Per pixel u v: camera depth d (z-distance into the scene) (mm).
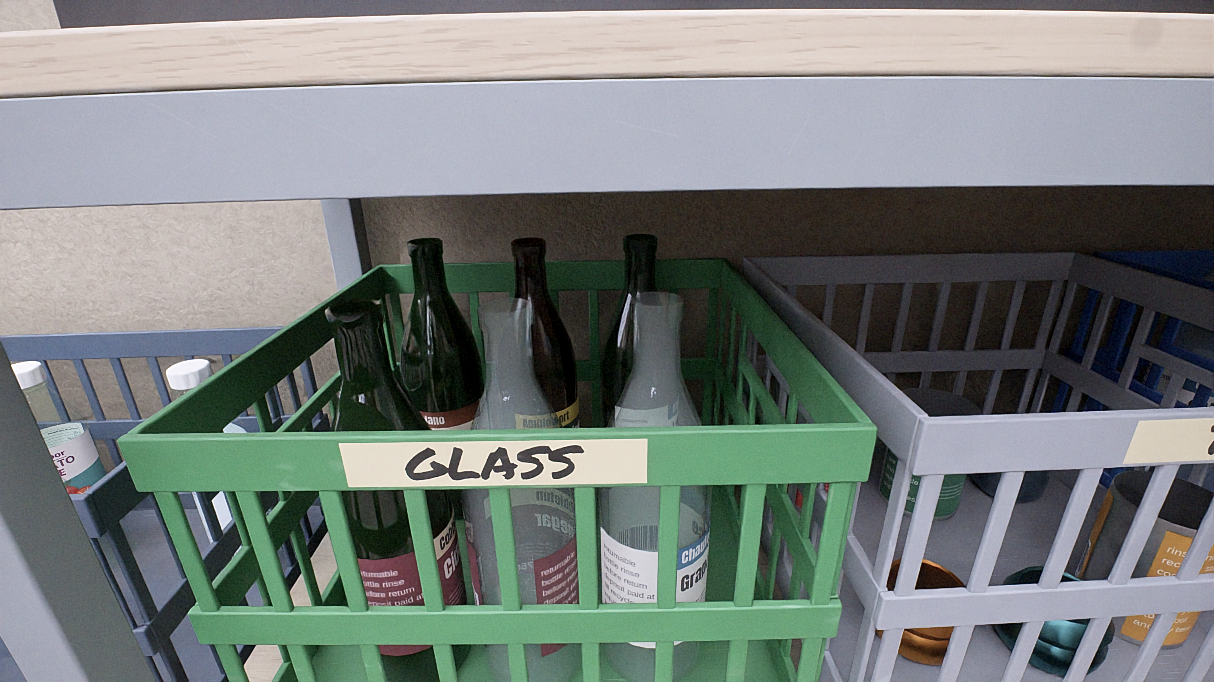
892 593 296
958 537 510
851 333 658
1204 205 610
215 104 158
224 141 162
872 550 498
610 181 169
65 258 602
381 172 167
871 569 312
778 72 161
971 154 169
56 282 612
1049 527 518
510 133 164
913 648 380
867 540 510
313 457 254
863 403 312
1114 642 401
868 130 166
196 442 251
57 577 236
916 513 274
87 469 546
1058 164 170
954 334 662
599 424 620
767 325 400
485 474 257
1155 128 167
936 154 168
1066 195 603
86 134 160
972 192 600
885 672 315
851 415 264
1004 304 649
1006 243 622
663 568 280
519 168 167
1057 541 284
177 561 398
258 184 167
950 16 156
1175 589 297
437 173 167
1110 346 598
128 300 622
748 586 285
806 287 636
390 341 572
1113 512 400
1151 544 376
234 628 294
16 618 232
